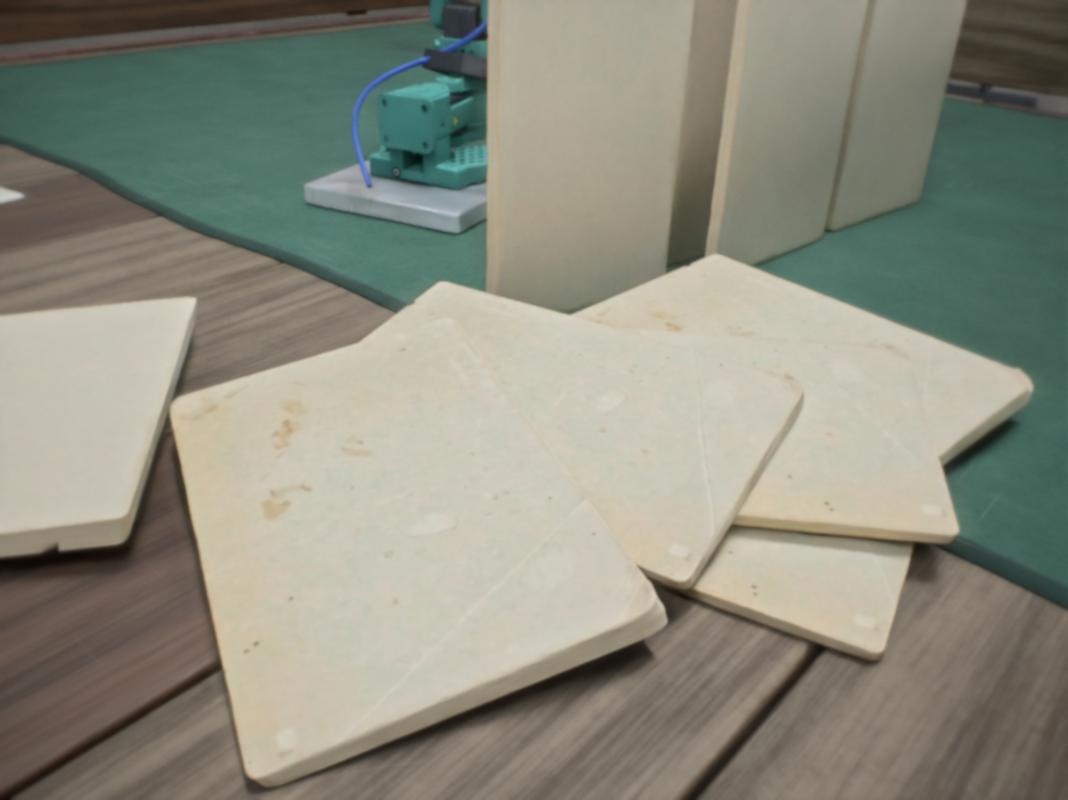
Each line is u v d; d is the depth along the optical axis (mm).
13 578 351
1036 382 519
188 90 1131
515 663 293
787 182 652
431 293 505
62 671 311
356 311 576
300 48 1423
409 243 681
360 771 281
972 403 444
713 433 397
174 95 1103
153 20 1411
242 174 823
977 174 907
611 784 280
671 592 357
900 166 768
